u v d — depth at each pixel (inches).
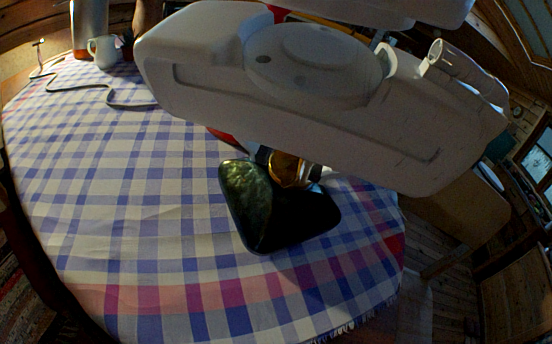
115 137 9.01
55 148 6.86
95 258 4.87
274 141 4.62
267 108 3.74
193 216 7.61
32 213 4.29
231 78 3.46
